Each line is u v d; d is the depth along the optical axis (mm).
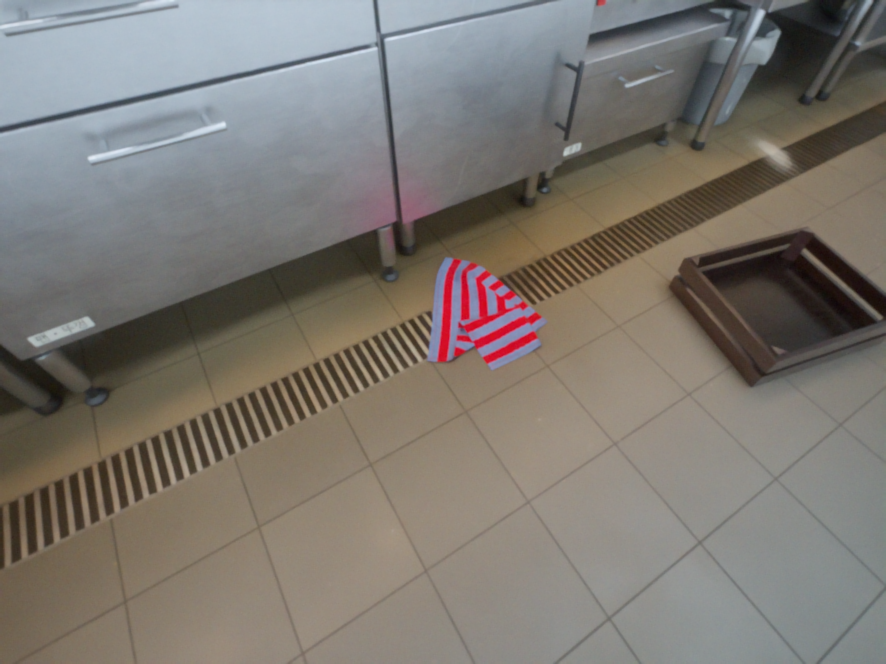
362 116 801
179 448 860
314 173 825
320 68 712
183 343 1001
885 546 784
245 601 715
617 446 882
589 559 762
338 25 685
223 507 798
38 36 528
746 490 836
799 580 750
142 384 939
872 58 1951
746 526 799
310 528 781
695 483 842
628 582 743
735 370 991
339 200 892
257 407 975
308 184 834
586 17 919
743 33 1241
